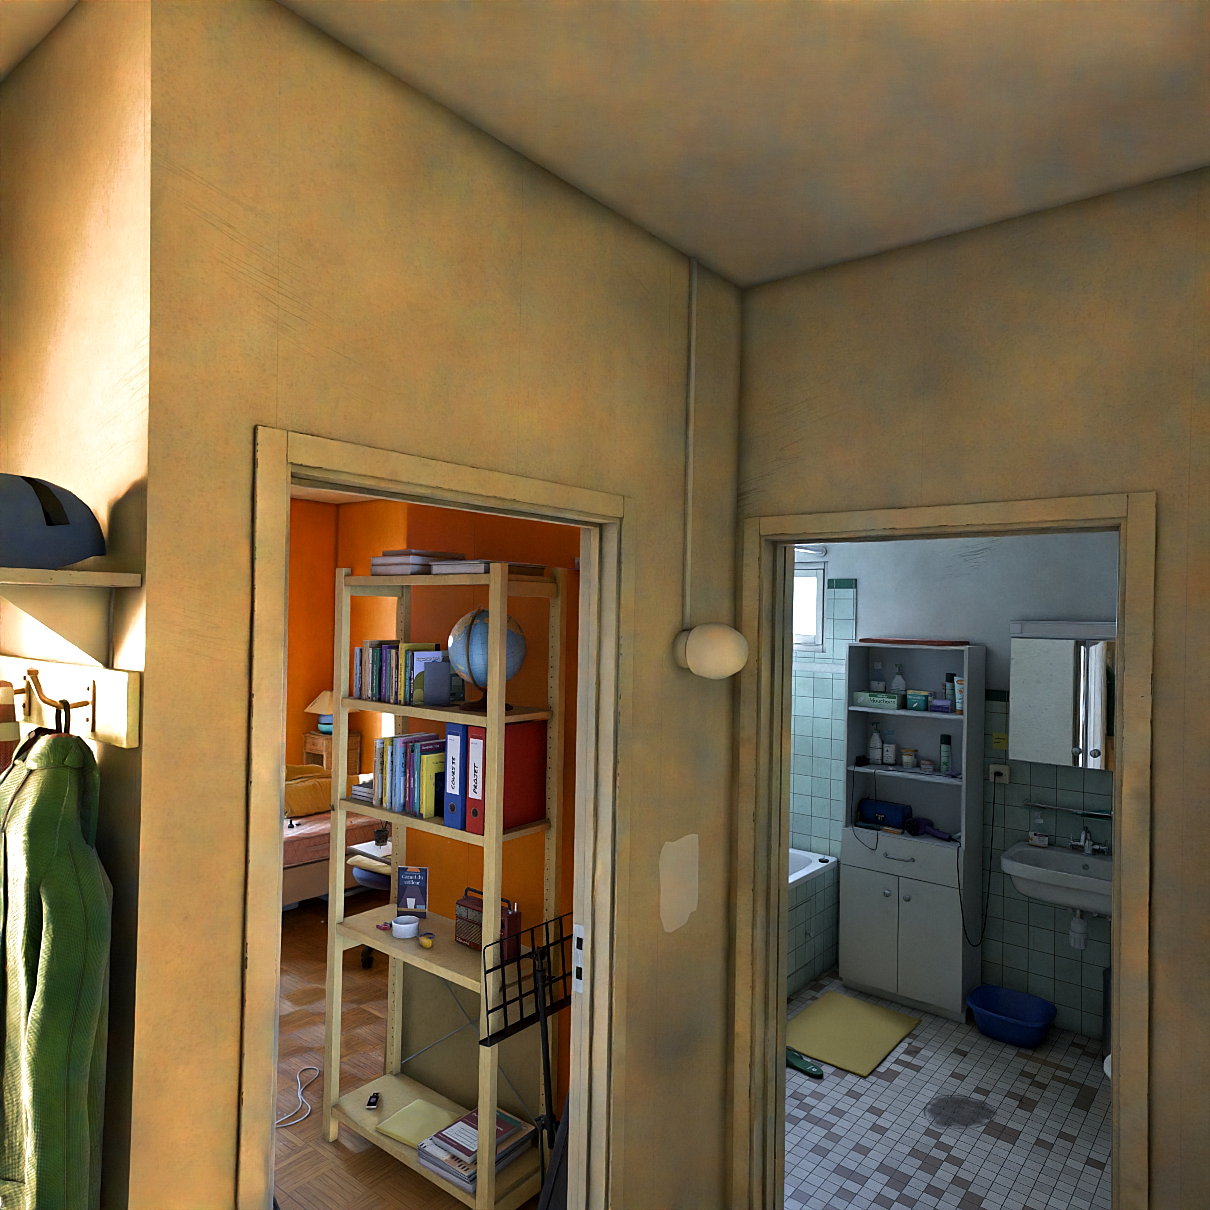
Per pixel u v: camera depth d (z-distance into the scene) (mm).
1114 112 1578
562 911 2826
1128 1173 1817
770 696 2411
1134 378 1830
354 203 1442
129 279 1232
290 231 1352
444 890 3194
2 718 1361
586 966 2031
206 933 1267
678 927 2232
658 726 2148
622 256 2004
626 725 2027
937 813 4274
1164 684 1790
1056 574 3978
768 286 2375
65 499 1176
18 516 1110
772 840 2407
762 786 2383
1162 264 1803
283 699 1352
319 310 1393
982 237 2025
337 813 2995
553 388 1828
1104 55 1423
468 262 1638
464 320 1632
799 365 2313
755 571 2377
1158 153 1713
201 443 1248
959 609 4245
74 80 1356
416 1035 3226
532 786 2718
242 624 1300
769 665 2404
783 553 2458
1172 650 1782
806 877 4304
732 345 2394
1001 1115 3250
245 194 1295
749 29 1367
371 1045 3656
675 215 1993
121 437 1246
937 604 4311
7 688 1379
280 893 1355
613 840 2011
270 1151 1352
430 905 3243
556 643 2714
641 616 2085
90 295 1317
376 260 1477
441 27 1377
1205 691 1748
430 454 1573
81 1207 1107
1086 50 1411
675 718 2206
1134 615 1815
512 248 1727
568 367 1864
